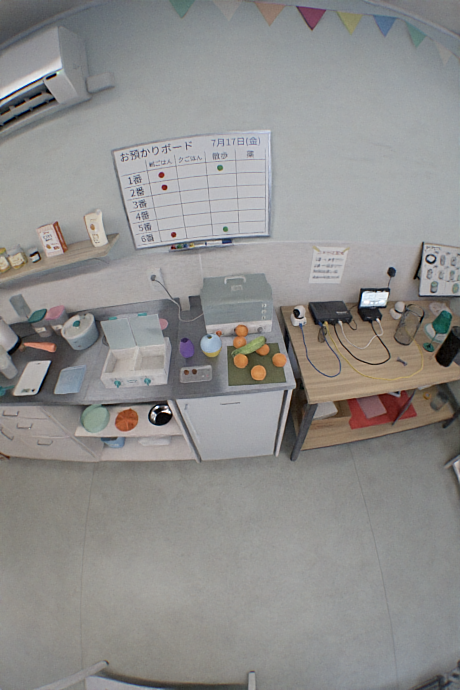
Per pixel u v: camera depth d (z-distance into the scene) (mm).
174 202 1004
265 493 1515
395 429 1572
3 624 710
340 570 1140
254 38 522
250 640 896
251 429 1351
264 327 1208
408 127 755
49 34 277
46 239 934
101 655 755
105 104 658
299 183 990
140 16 398
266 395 1125
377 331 1311
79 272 1202
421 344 1231
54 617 871
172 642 880
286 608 1020
